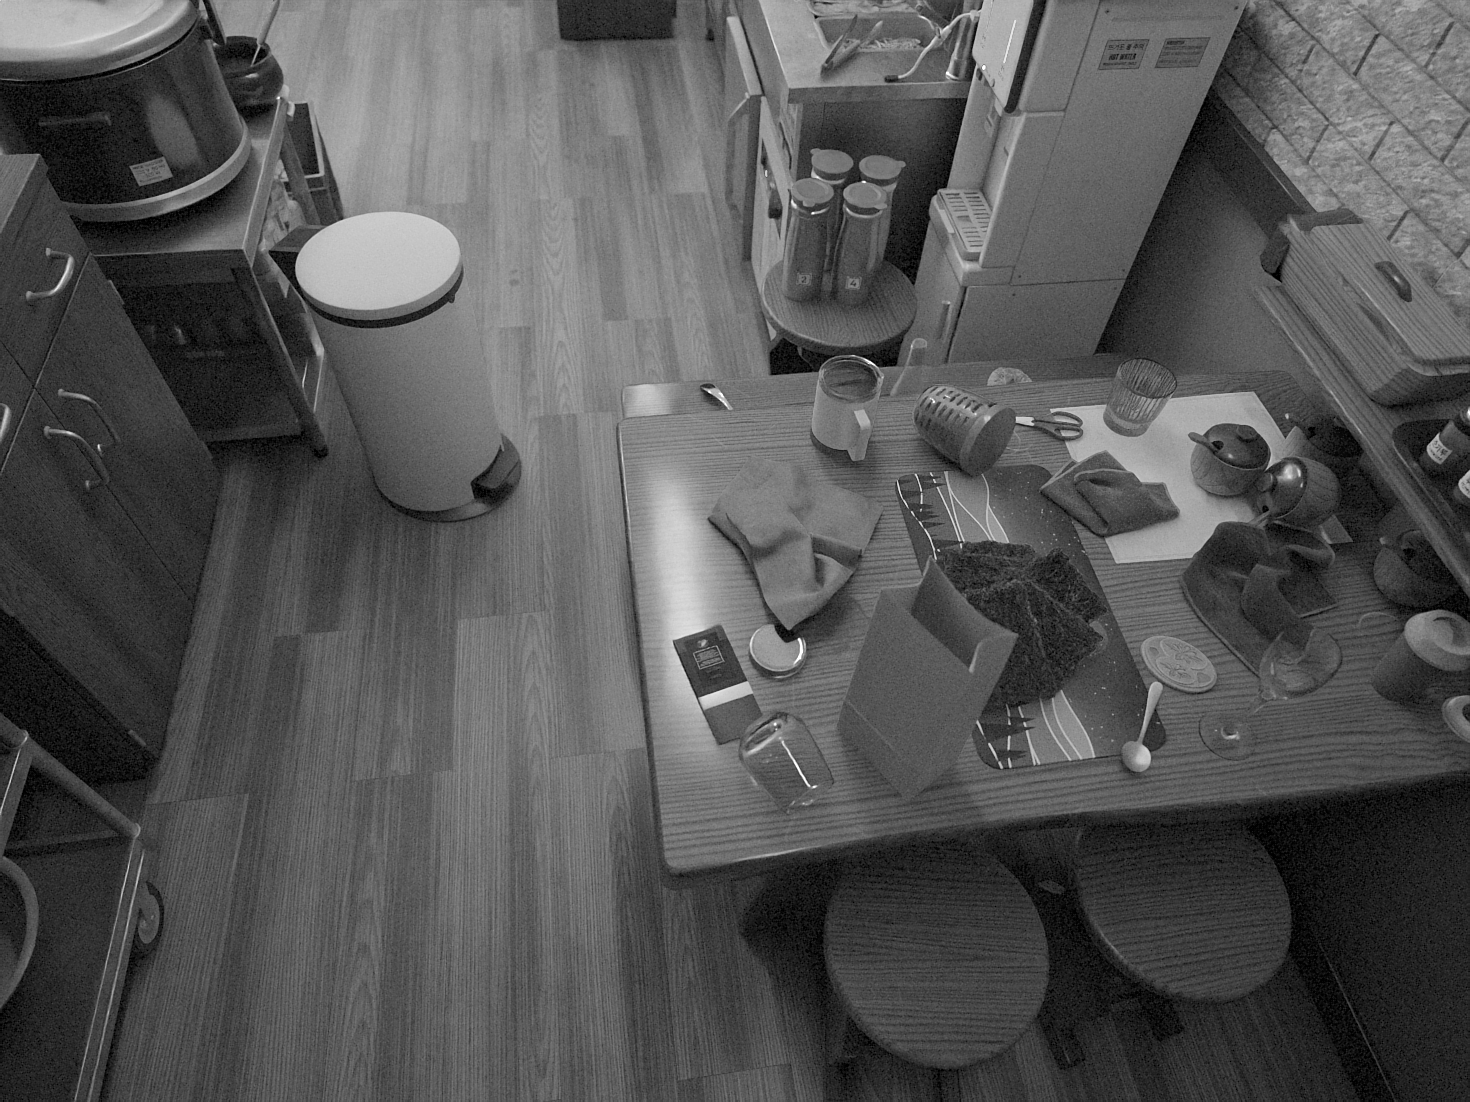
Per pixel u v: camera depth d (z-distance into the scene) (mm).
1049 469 1414
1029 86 1641
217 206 1919
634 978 1659
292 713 1927
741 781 1104
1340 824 1596
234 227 1882
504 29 3635
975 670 949
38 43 1590
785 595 1230
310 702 1943
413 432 2023
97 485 1610
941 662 914
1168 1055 1623
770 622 1235
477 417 2106
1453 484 1151
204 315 2236
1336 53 1455
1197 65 1651
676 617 1233
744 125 2460
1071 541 1331
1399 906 1486
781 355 2320
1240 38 1662
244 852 1759
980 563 1264
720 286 2783
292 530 2197
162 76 1699
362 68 3421
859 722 1094
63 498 1541
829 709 1164
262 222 2032
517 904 1725
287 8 3660
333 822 1799
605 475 2336
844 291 2042
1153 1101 1581
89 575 1596
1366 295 1219
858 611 1251
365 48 3506
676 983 1657
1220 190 1749
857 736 1117
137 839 1551
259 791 1828
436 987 1637
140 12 1669
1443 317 1195
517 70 3459
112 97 1661
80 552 1575
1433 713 1197
